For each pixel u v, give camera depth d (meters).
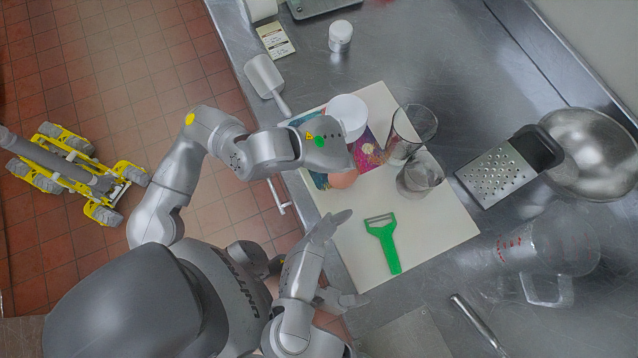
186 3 2.115
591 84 0.729
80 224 1.630
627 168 0.670
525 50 0.850
